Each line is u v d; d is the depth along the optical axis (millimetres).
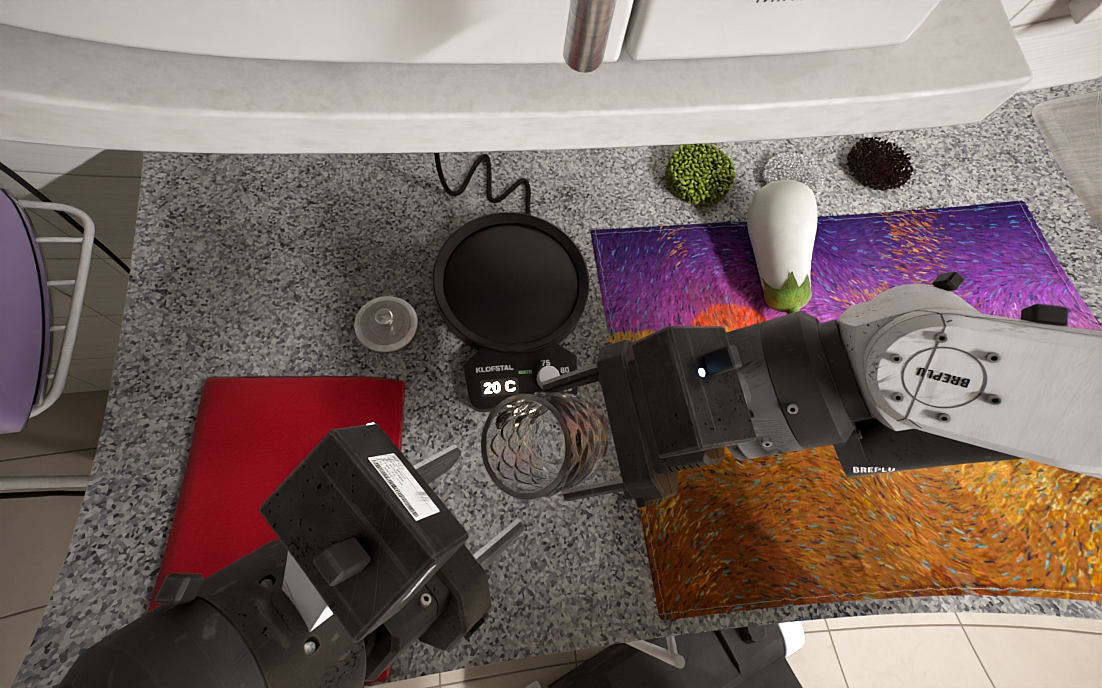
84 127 224
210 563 554
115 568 554
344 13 198
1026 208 809
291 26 201
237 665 246
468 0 198
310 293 668
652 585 588
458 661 548
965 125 856
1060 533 651
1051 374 300
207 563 554
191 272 663
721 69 254
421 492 246
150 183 699
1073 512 661
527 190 744
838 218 780
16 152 770
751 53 234
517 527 401
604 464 628
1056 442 306
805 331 368
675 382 309
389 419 618
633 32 221
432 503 245
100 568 554
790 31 228
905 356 320
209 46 206
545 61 224
